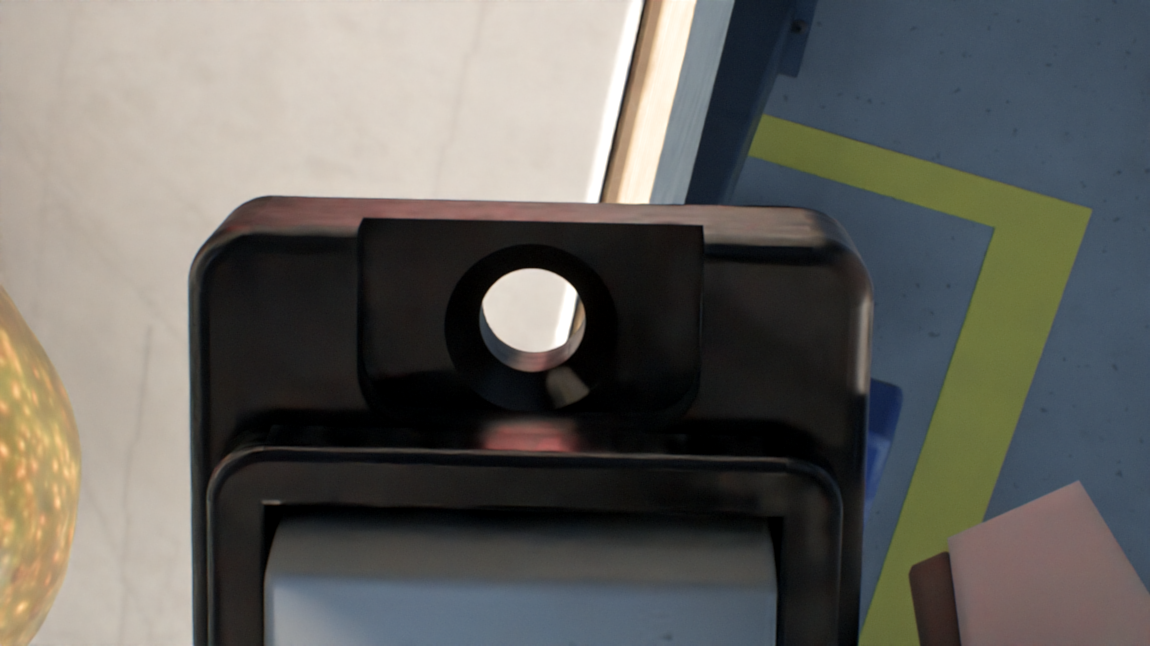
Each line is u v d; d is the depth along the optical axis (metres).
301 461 0.105
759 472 0.105
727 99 1.304
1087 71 1.381
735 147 1.278
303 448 0.105
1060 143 1.406
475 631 0.103
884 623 1.603
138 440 0.411
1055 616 0.108
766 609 0.103
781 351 0.107
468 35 0.360
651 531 0.106
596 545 0.105
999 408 1.503
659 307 0.109
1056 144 1.407
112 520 0.421
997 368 1.489
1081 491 0.117
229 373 0.107
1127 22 1.361
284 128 0.375
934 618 0.115
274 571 0.103
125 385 0.406
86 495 0.420
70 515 0.365
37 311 0.402
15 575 0.354
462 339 0.110
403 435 0.107
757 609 0.103
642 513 0.108
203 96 0.375
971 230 1.446
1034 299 1.460
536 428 0.108
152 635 0.433
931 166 1.430
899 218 1.452
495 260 0.109
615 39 0.355
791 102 1.428
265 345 0.107
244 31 0.367
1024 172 1.420
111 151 0.383
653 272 0.109
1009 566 0.114
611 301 0.109
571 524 0.107
